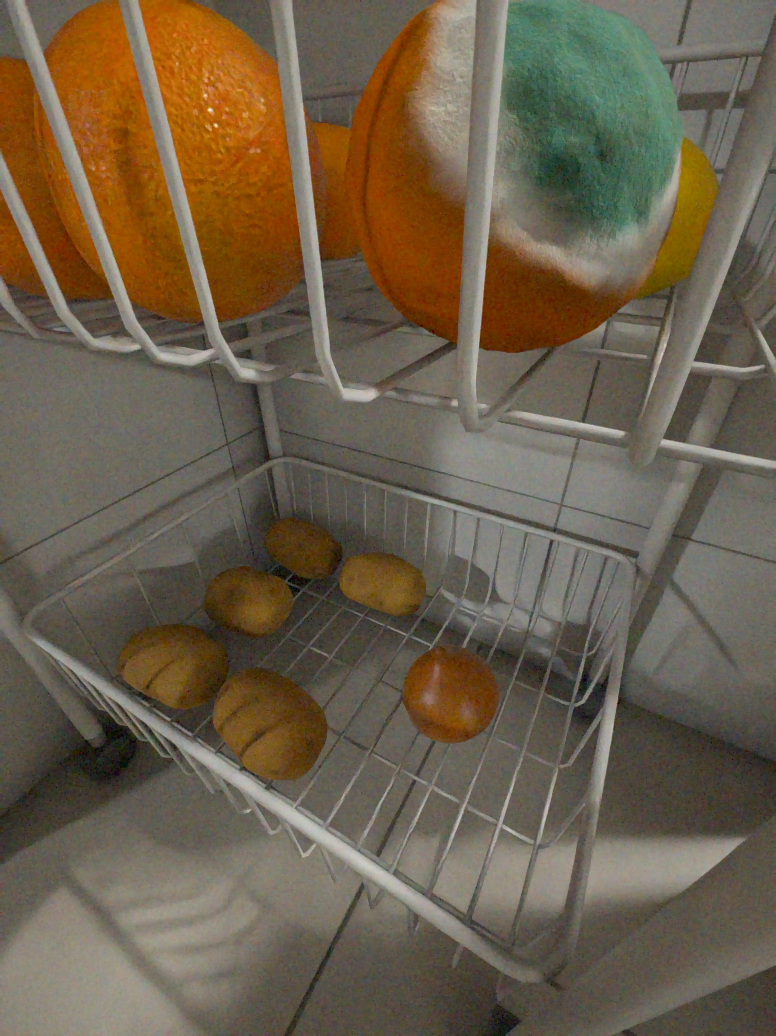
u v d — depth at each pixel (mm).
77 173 78
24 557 362
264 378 97
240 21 339
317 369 476
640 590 377
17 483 343
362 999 311
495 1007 296
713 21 230
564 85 69
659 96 76
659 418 54
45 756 427
